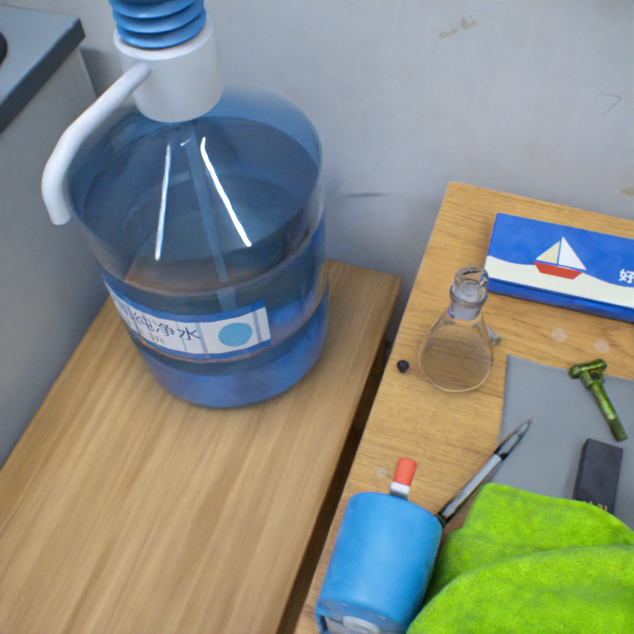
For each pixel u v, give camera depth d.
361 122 0.768
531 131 0.704
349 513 0.460
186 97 0.561
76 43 0.759
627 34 0.595
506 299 0.669
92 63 0.831
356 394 0.820
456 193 0.749
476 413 0.603
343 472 1.150
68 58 0.769
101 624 0.684
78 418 0.814
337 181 0.850
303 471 0.768
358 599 0.418
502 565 0.430
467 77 0.681
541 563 0.430
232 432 0.798
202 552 0.722
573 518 0.487
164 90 0.552
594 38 0.608
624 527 0.464
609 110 0.657
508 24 0.625
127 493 0.761
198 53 0.540
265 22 0.708
